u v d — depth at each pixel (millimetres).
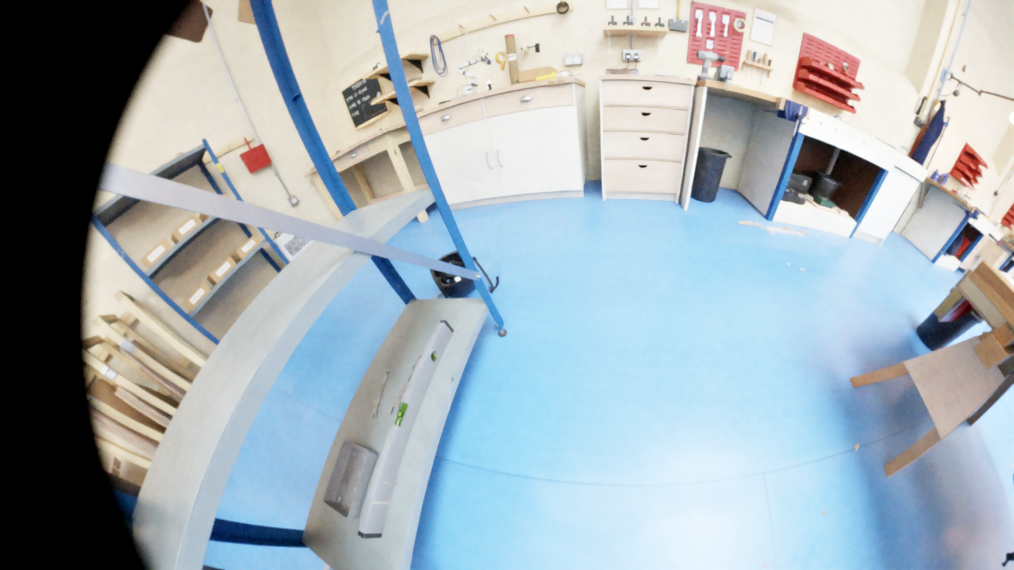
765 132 1382
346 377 709
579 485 545
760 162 1544
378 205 418
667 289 1034
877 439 520
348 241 239
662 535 454
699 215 1558
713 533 445
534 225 1465
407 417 437
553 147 1411
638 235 1345
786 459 547
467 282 947
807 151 1565
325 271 228
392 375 540
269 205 818
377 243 298
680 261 1175
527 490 529
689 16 930
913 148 1125
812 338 838
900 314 924
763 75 1179
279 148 737
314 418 560
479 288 673
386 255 322
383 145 1140
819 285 1075
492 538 435
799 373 736
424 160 372
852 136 918
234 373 98
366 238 283
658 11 927
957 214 1046
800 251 1305
